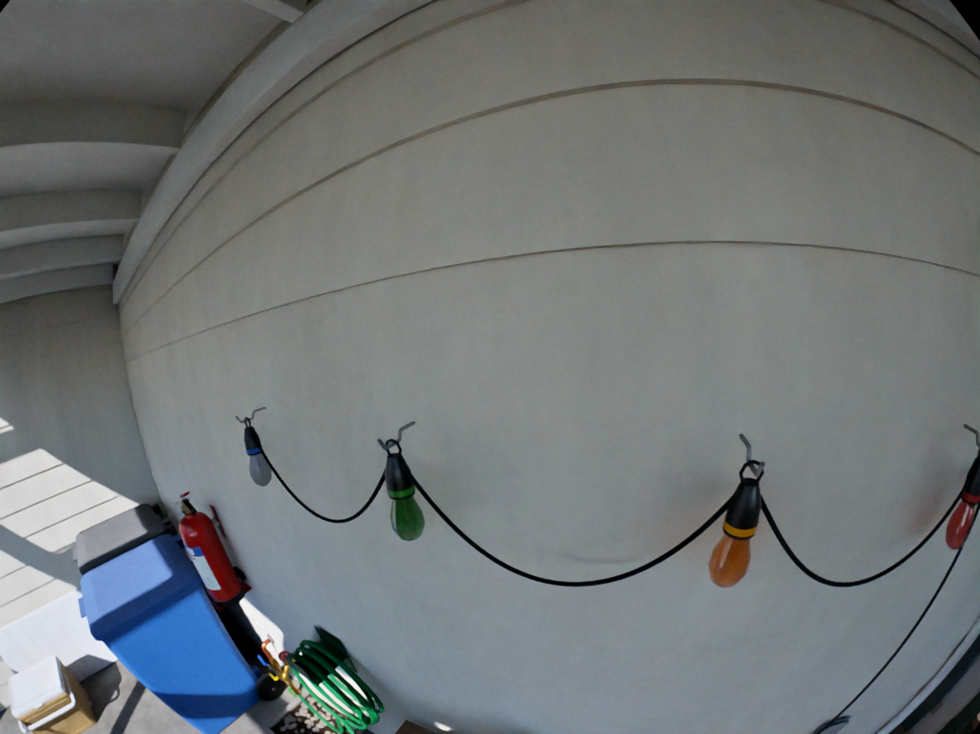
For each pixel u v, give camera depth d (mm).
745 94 193
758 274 242
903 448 178
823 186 181
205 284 657
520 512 401
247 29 374
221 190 570
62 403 1078
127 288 1219
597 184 285
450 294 383
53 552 818
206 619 999
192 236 665
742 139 211
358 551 575
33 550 660
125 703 636
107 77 238
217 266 615
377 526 534
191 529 842
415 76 330
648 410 311
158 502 1723
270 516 720
